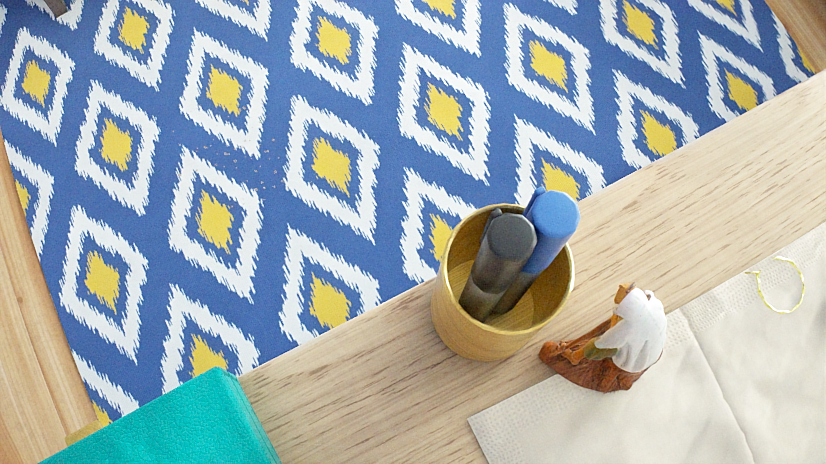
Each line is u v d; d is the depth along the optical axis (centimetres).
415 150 127.5
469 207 124.8
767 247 40.4
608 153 128.7
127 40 132.5
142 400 113.6
